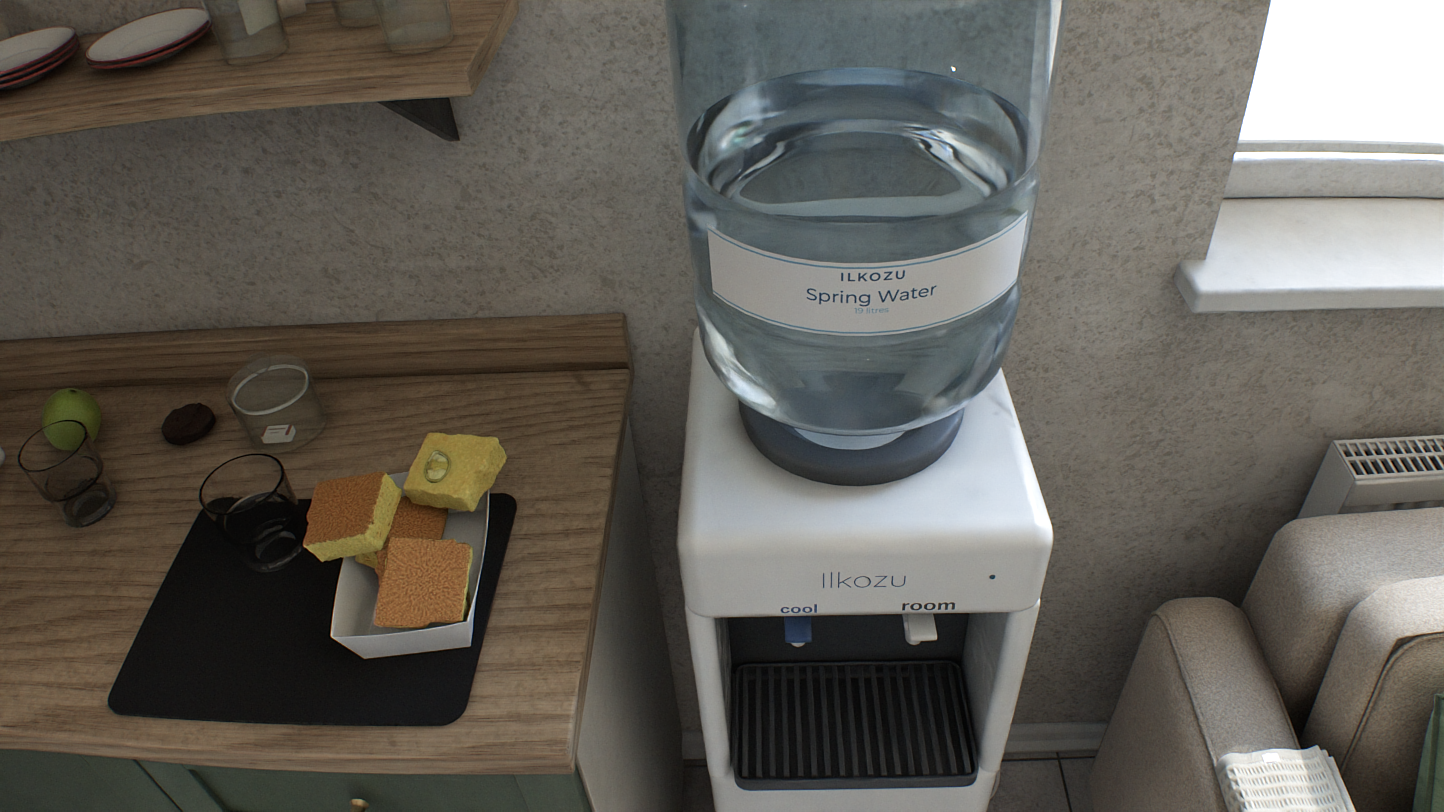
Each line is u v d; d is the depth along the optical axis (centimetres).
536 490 95.6
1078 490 125.7
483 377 109.9
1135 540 132.0
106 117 72.9
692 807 159.9
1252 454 121.2
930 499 79.8
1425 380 112.9
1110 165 95.7
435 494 85.9
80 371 111.5
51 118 72.7
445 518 89.2
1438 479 109.9
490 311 108.4
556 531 91.3
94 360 110.3
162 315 109.3
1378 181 109.4
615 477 98.1
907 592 80.9
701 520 79.4
